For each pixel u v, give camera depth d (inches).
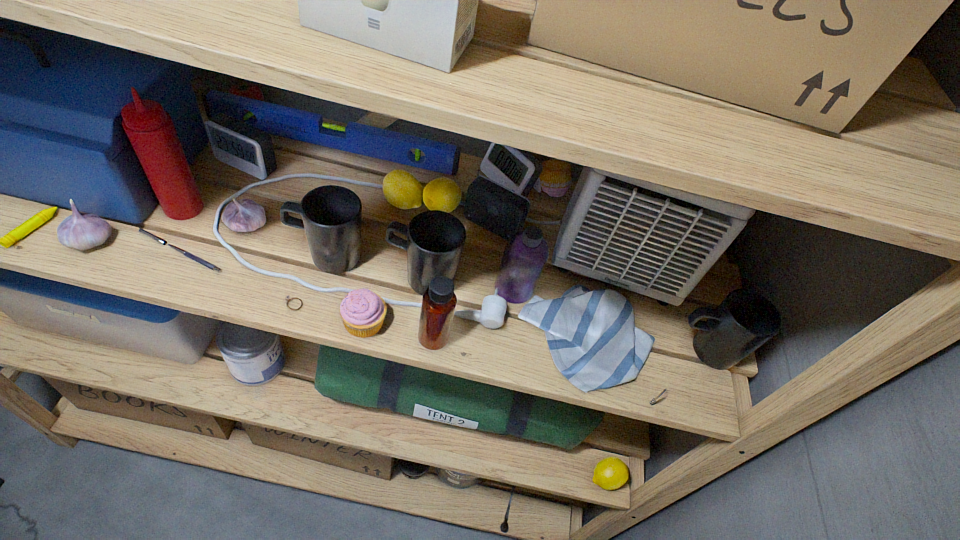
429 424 41.52
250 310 27.47
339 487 52.72
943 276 18.36
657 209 26.95
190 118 31.67
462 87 16.04
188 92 30.88
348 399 38.07
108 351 40.54
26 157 26.34
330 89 15.33
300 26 16.53
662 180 15.85
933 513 19.26
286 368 42.27
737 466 32.09
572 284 32.56
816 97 17.60
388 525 56.34
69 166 26.38
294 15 16.87
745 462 31.39
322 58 15.67
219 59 15.17
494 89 16.29
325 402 41.11
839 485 23.90
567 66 18.28
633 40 17.48
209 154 33.88
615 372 28.49
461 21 15.74
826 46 16.33
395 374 37.44
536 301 31.15
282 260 30.24
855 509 22.71
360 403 38.33
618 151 15.44
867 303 24.90
